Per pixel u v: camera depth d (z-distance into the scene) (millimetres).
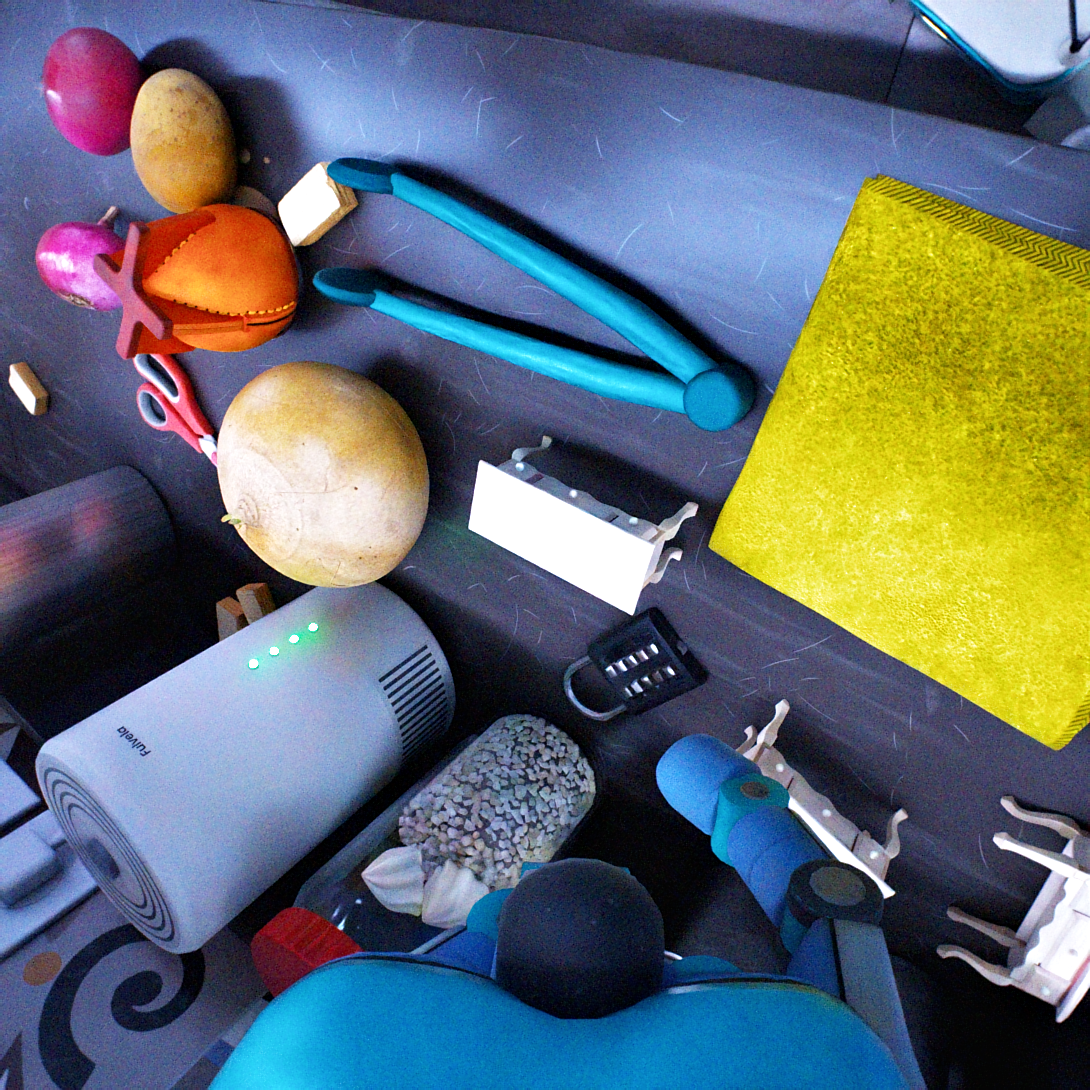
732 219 314
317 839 439
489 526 371
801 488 335
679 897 498
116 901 418
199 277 399
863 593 331
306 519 389
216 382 552
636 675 423
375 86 380
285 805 404
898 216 272
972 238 261
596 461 400
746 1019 55
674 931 425
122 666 650
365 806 581
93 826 375
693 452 368
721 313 333
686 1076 51
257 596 609
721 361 342
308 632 467
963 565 311
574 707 466
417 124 376
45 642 654
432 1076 51
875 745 374
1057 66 709
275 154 435
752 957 397
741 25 1052
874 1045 57
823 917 107
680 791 149
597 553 343
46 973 443
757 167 299
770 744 365
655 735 452
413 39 357
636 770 472
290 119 419
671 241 332
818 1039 53
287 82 409
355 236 427
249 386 408
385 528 402
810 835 127
